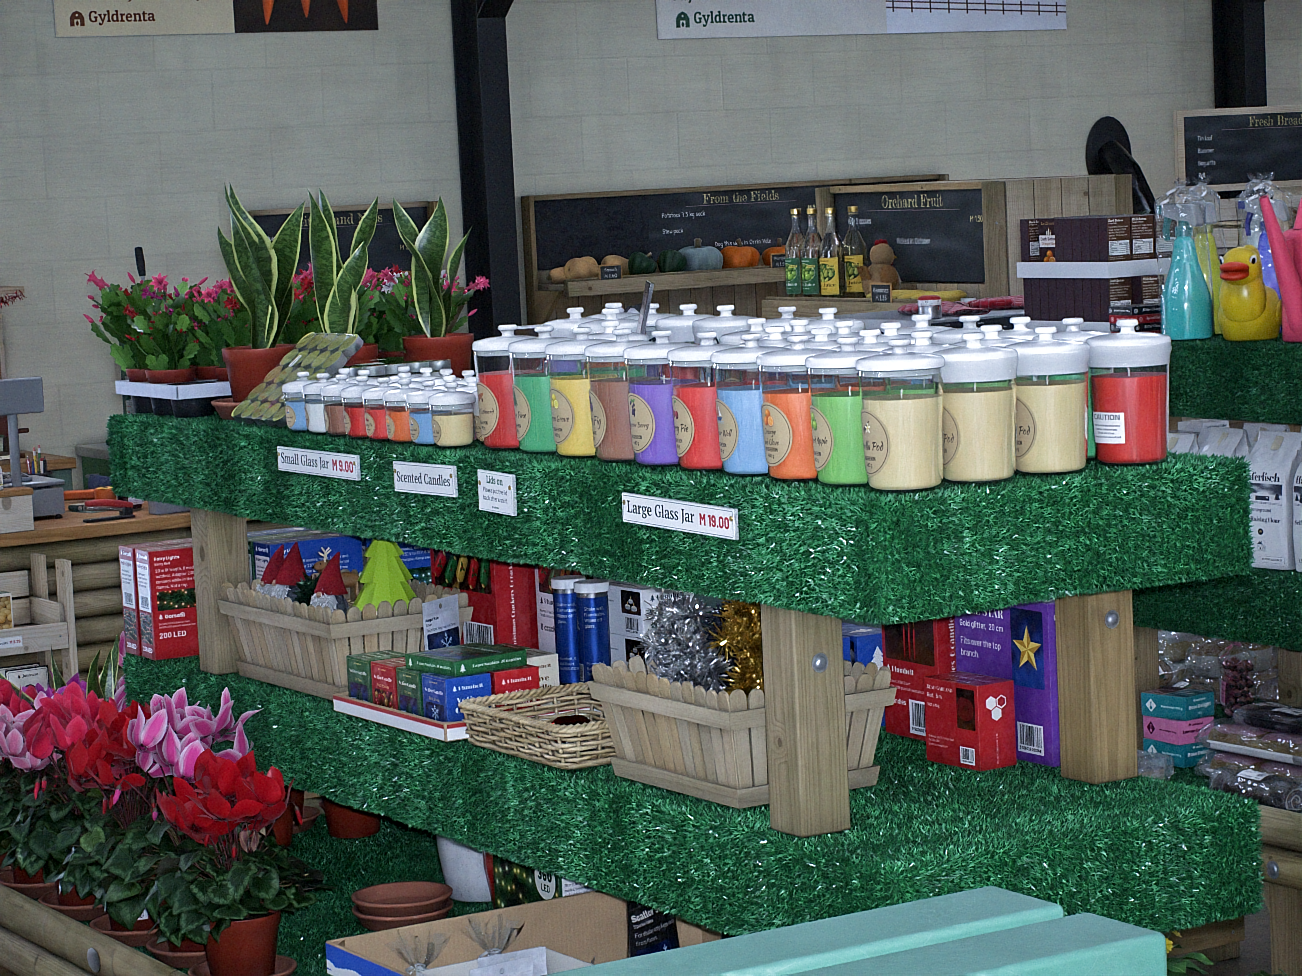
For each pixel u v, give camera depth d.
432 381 4.409
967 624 4.135
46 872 5.159
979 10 13.540
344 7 11.983
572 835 4.103
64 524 8.602
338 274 5.192
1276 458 5.736
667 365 4.631
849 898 3.563
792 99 13.075
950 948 0.969
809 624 3.651
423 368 4.713
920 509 3.474
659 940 4.231
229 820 4.617
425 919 5.006
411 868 5.471
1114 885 3.654
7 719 5.413
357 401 4.570
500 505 4.166
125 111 11.557
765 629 3.691
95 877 4.913
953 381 3.535
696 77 12.825
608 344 4.009
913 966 0.950
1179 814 3.702
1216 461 3.701
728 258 12.765
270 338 5.089
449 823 4.403
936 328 4.004
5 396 8.637
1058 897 3.609
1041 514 3.558
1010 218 9.223
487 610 5.103
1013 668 4.058
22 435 11.429
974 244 9.334
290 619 4.834
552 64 12.474
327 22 11.950
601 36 12.582
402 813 4.530
